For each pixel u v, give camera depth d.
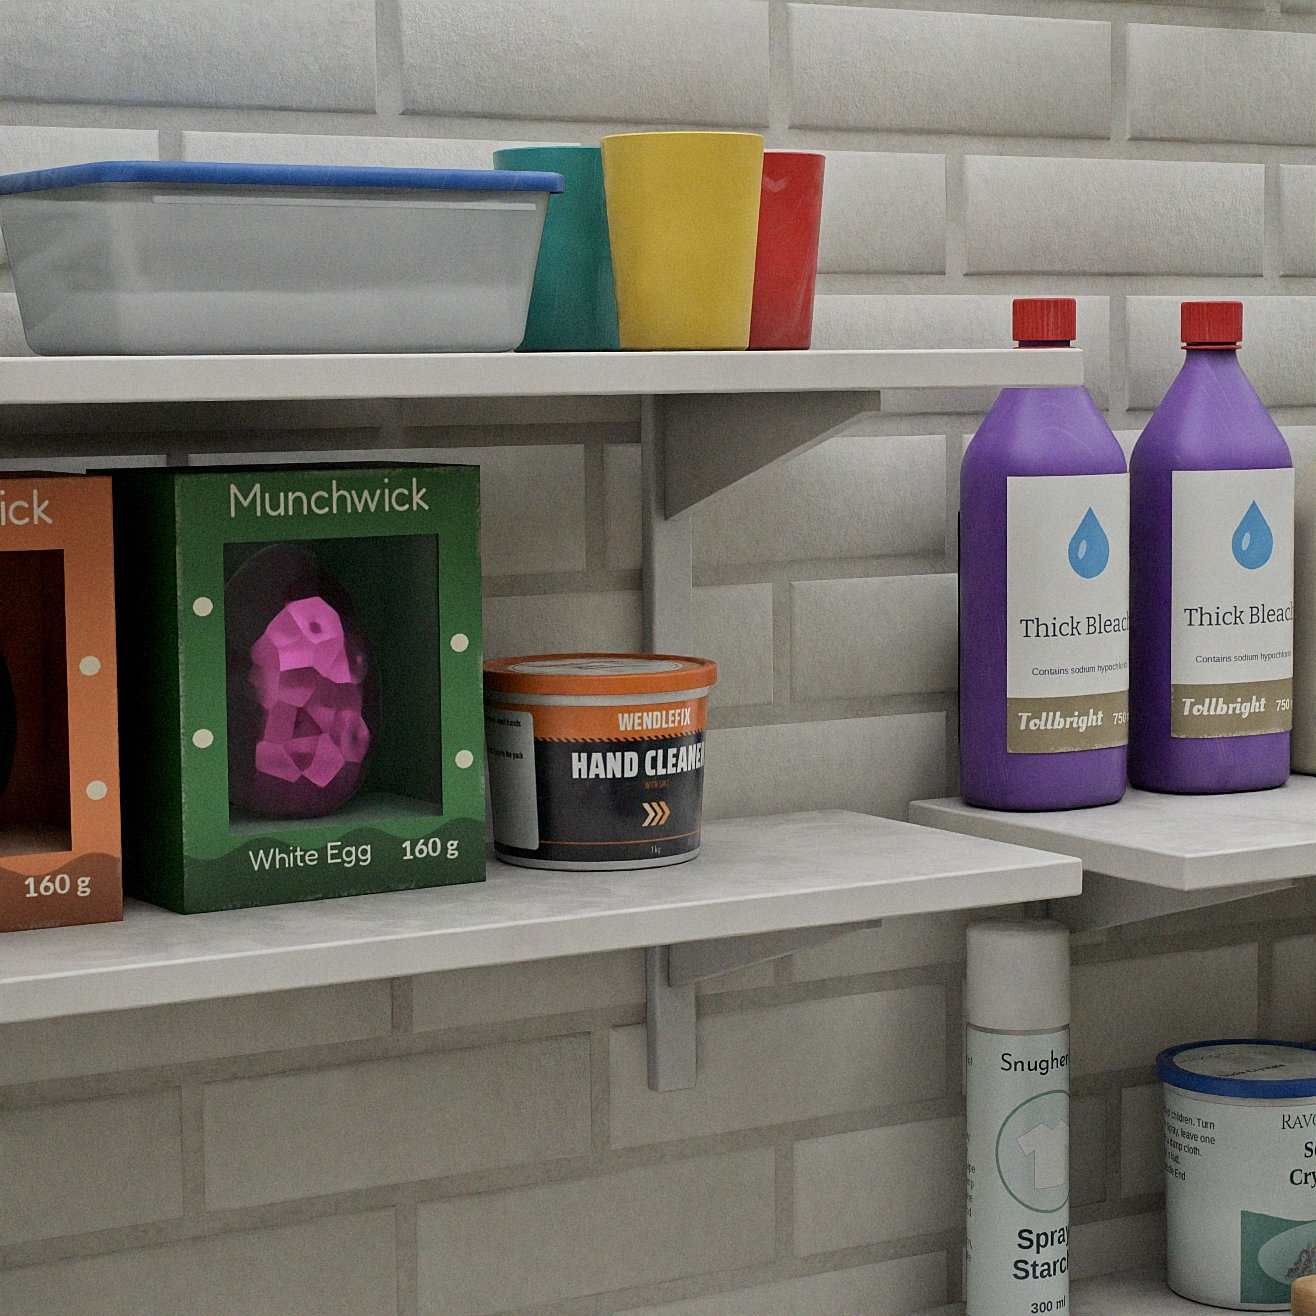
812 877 1.454
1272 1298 1.719
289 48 1.500
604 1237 1.640
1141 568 1.720
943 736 1.727
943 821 1.675
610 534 1.610
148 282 1.475
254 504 1.375
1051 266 1.740
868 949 1.712
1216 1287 1.727
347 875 1.413
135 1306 1.508
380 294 1.536
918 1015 1.733
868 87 1.669
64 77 1.444
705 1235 1.672
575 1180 1.629
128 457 1.476
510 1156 1.607
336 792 1.425
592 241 1.485
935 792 1.727
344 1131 1.558
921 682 1.717
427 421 1.552
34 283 1.447
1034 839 1.609
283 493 1.382
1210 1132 1.719
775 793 1.673
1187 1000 1.831
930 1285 1.751
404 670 1.504
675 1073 1.640
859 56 1.665
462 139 1.553
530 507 1.585
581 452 1.597
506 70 1.559
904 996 1.727
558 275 1.486
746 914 1.407
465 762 1.442
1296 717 1.788
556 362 1.336
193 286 1.487
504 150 1.491
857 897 1.437
